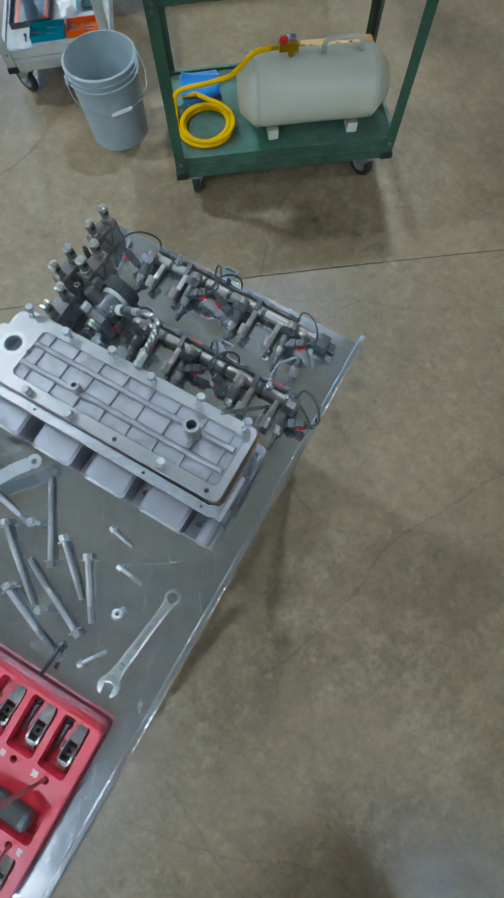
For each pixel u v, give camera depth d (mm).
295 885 1492
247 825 1538
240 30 2409
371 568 1741
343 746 1596
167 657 835
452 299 2010
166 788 1566
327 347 950
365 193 2145
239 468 792
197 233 2096
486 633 1682
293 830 1533
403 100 1738
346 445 1855
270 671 1657
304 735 1605
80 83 1881
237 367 954
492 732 1602
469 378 1921
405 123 2247
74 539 886
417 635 1683
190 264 988
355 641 1680
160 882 1496
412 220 2108
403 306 2002
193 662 1665
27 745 775
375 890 1486
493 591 1718
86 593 851
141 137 2209
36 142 2232
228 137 1905
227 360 955
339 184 2158
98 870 1504
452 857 1508
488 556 1749
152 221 2113
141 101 2082
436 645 1674
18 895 742
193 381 962
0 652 837
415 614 1701
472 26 2418
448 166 2183
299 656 1669
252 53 1647
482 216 2114
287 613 1705
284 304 2006
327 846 1520
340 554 1754
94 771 790
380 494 1808
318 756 1589
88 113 2041
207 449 788
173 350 979
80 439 807
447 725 1609
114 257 1034
